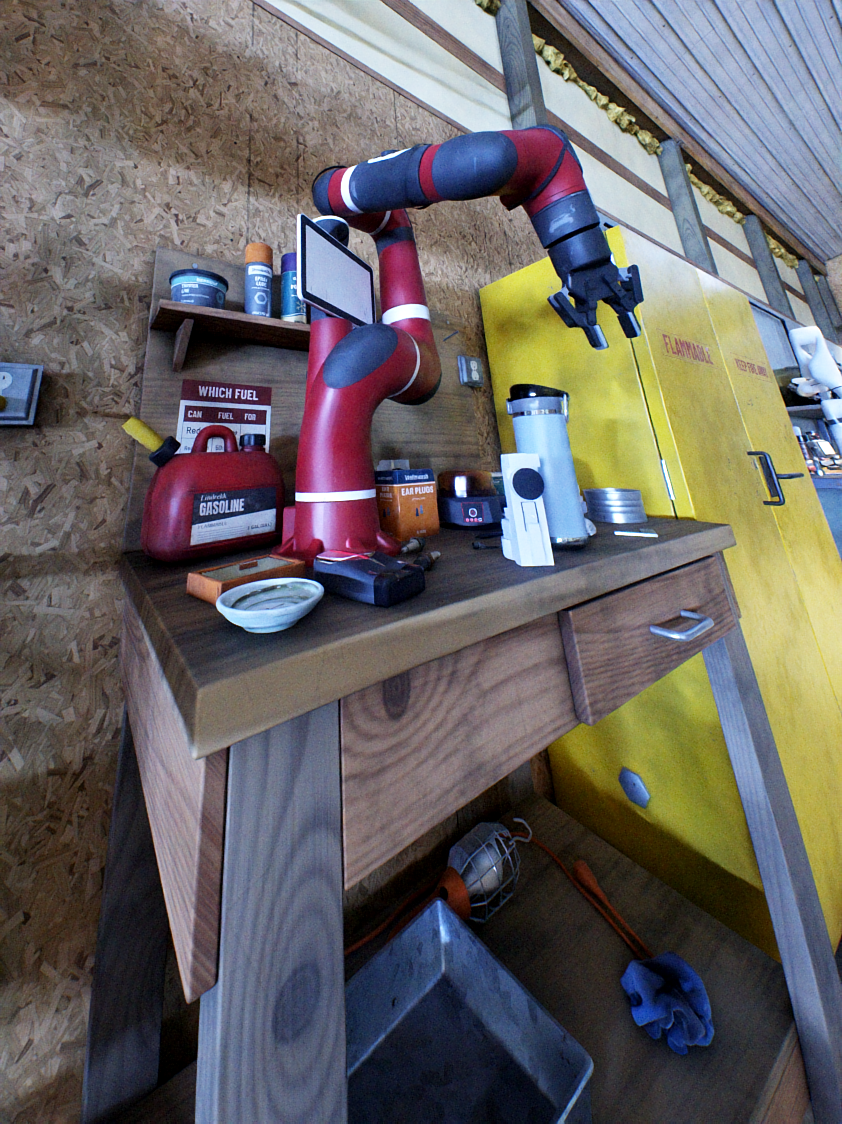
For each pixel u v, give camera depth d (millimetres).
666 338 1136
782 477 1261
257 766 290
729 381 1333
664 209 3704
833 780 971
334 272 744
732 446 1194
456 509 807
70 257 827
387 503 741
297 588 406
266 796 289
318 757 313
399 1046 600
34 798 628
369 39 1850
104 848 656
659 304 1174
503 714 417
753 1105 531
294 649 311
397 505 721
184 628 365
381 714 347
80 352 794
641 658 536
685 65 3518
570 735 1123
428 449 1189
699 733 911
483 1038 605
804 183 5203
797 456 1523
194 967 250
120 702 704
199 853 263
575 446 1185
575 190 581
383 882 865
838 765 1007
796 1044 601
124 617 679
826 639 1186
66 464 740
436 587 445
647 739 984
